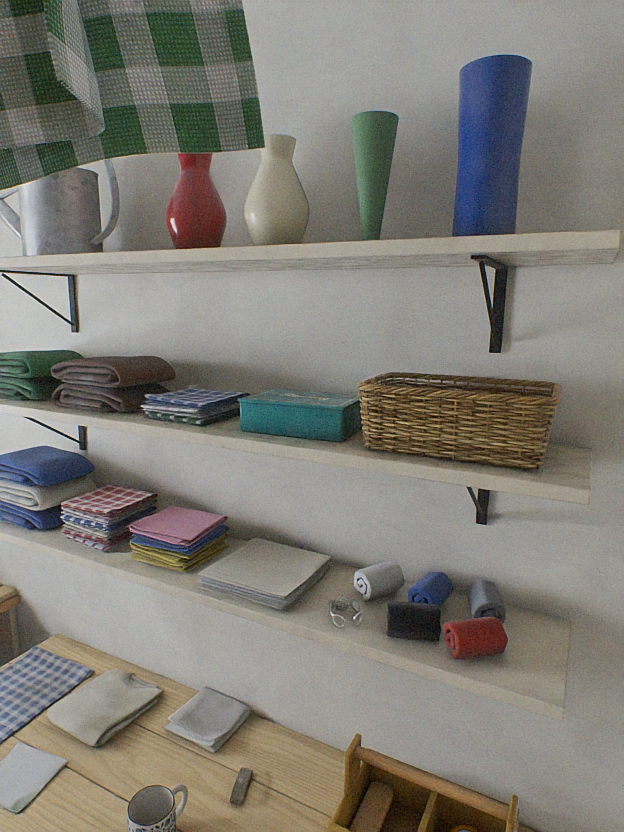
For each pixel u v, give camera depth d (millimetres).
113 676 1470
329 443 921
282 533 1245
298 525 1221
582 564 958
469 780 1130
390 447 855
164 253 953
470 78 757
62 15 156
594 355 896
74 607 1646
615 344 879
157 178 1242
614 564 934
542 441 764
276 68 1067
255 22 1071
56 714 1318
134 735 1298
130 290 1335
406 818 1086
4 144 202
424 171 971
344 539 1172
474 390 954
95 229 1198
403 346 1042
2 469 1351
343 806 1012
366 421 862
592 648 974
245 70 199
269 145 927
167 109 208
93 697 1376
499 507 1008
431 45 931
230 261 912
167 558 1134
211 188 1022
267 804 1124
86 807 1111
